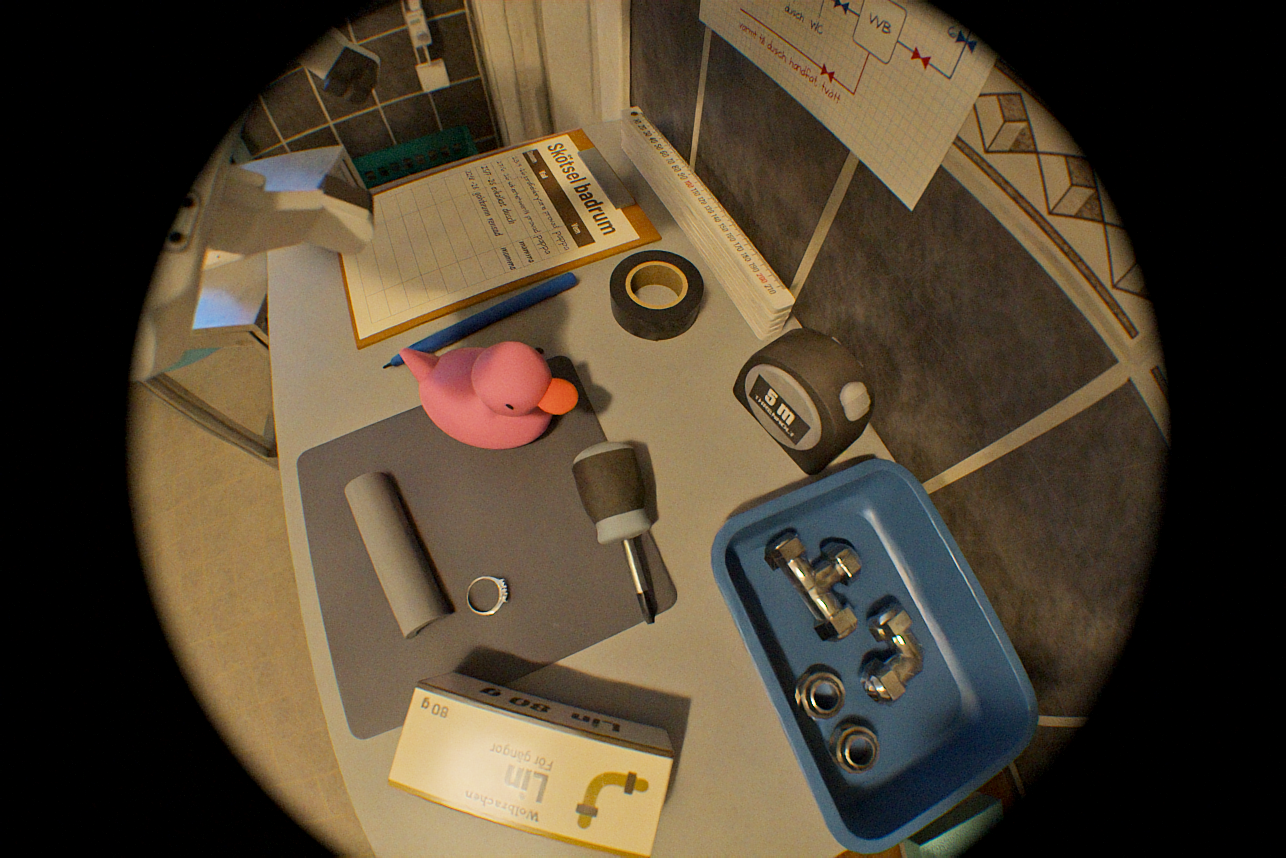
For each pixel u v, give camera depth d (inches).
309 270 12.55
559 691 8.48
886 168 7.70
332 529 9.47
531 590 9.14
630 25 13.78
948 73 5.75
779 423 9.75
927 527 8.59
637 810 6.42
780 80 9.07
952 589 8.36
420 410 10.68
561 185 13.91
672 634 8.97
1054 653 7.82
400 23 39.55
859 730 7.83
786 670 8.60
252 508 42.69
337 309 11.97
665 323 11.16
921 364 8.91
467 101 50.72
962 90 5.70
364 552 9.30
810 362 8.55
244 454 44.99
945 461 9.23
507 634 8.78
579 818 6.34
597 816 6.36
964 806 9.08
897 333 9.20
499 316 11.65
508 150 14.68
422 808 7.50
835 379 8.41
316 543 9.33
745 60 9.81
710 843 7.46
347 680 8.27
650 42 13.22
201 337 21.84
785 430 9.71
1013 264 6.30
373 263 12.48
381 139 49.93
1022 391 6.97
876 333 9.79
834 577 8.67
